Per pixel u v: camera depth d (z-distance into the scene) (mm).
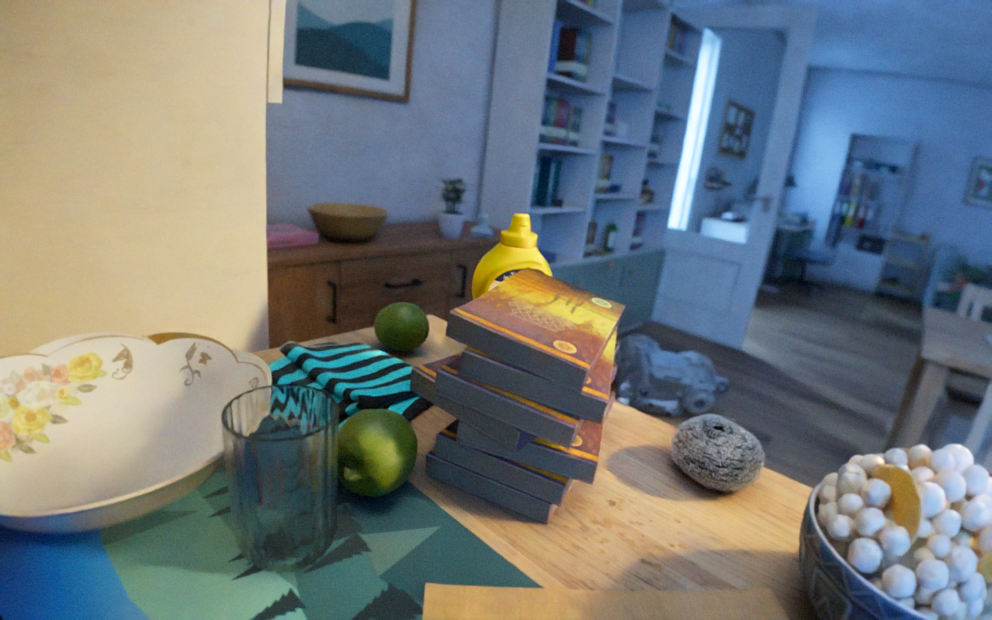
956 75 4964
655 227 3553
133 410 407
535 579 317
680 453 431
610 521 378
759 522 389
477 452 381
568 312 428
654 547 355
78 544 281
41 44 387
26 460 325
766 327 4076
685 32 3048
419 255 1793
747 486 436
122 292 505
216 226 561
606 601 301
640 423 526
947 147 5407
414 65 2025
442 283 1916
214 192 549
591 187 2656
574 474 365
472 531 353
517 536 353
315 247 1581
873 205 6063
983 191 5202
